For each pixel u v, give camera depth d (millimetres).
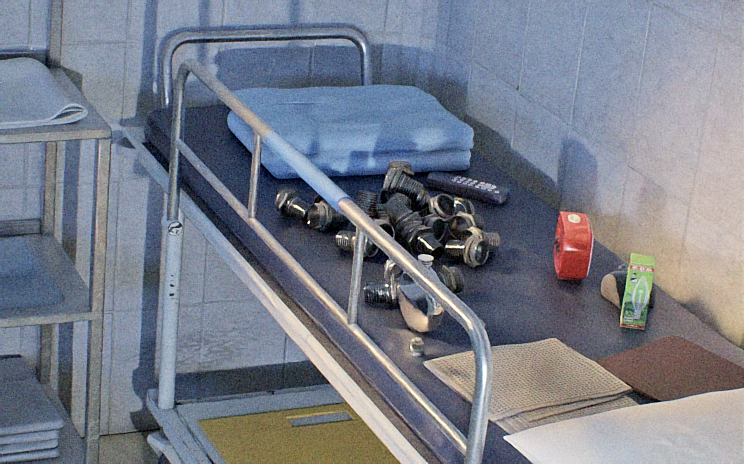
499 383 2464
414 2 3755
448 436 2225
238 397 3578
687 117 2952
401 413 2472
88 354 3333
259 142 2771
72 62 3507
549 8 3338
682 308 2803
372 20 3751
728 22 2823
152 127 3415
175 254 3372
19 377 3567
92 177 3623
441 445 2361
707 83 2892
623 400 2461
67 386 3788
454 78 3715
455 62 3706
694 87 2926
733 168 2844
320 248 2886
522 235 3023
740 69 2805
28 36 3447
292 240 2904
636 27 3072
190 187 3236
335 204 2482
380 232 2377
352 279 2464
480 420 2151
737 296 2860
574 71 3274
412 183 2968
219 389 3952
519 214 3117
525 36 3430
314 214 2966
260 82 3699
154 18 3544
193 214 3158
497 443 2324
